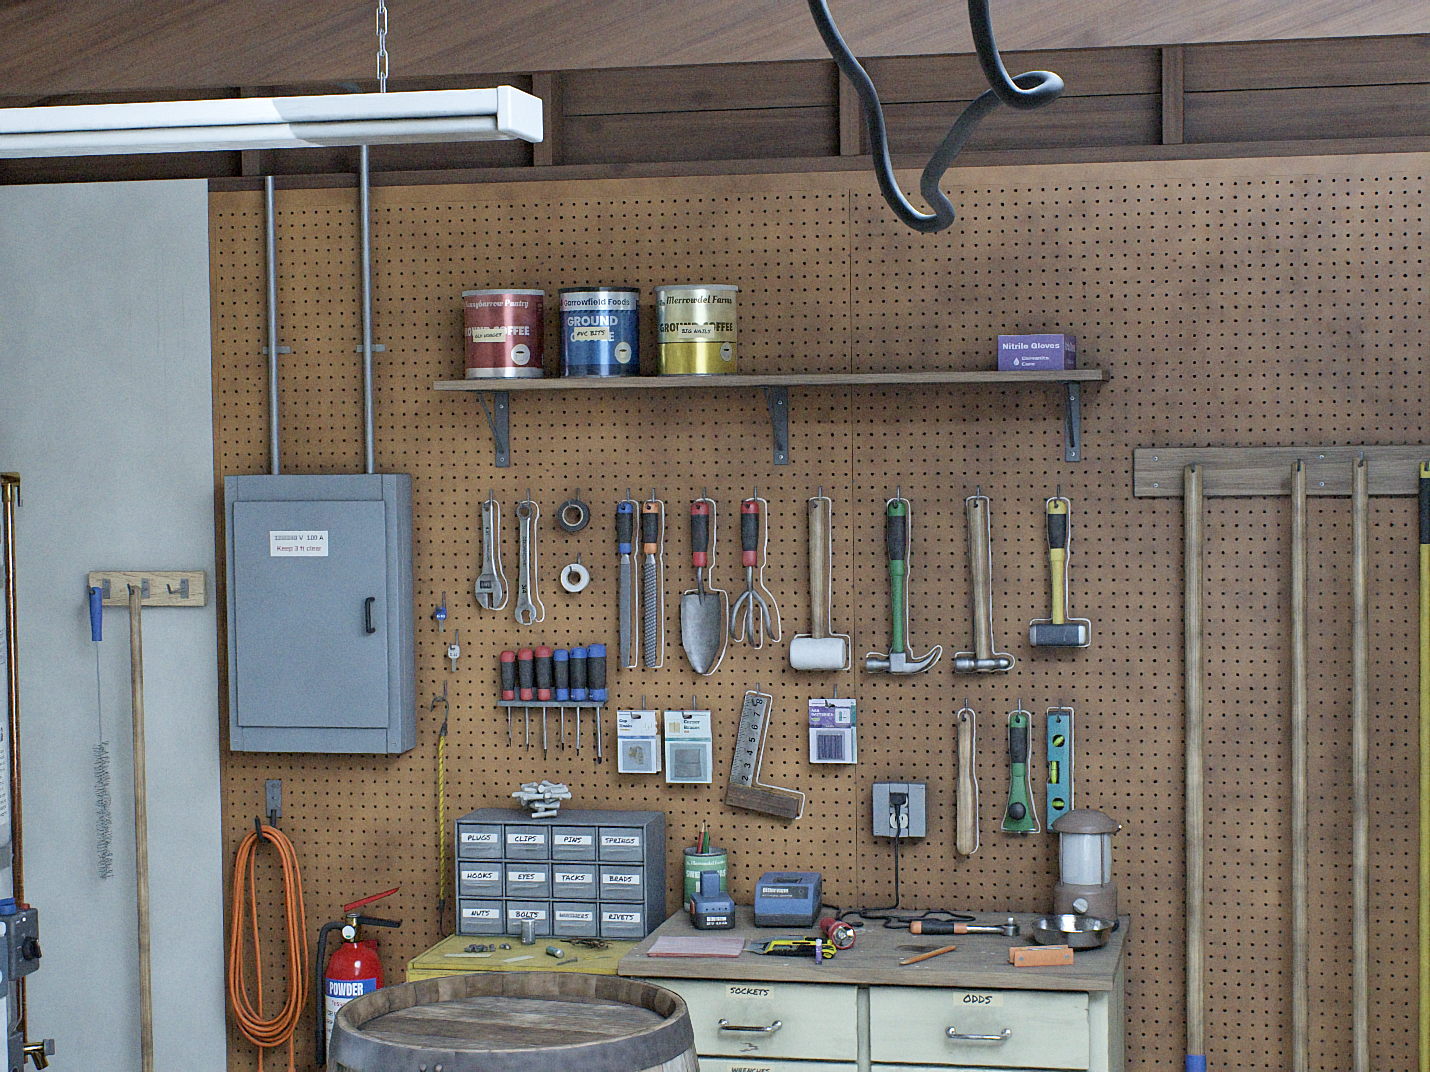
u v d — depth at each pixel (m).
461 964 4.766
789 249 5.016
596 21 3.704
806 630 5.043
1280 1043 4.890
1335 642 4.836
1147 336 4.882
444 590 5.193
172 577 5.291
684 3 3.676
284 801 5.284
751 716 5.044
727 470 5.061
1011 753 4.931
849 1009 4.528
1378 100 4.865
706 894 4.901
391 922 5.149
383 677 5.118
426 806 5.221
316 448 5.235
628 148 5.169
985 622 4.929
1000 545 4.957
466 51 3.746
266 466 5.259
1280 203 4.820
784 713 5.060
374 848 5.248
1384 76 4.861
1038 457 4.934
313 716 5.152
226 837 5.314
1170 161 4.858
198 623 5.305
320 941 5.184
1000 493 4.952
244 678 5.179
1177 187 4.857
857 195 4.990
